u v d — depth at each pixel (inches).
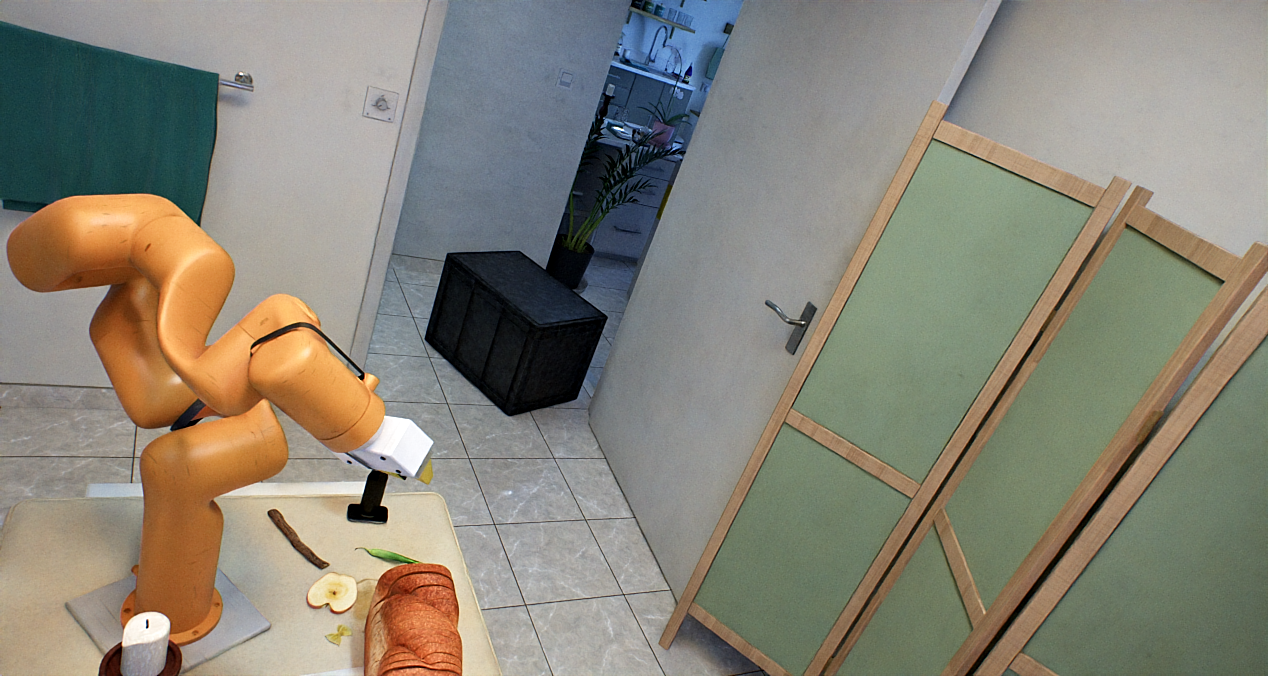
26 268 36.58
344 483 62.37
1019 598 55.90
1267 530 47.19
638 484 111.26
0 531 46.17
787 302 87.00
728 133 101.83
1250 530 47.59
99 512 48.54
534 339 116.27
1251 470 46.93
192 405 40.03
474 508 101.62
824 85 86.20
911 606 69.93
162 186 81.09
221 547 49.49
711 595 87.49
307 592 48.80
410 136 91.75
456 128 144.48
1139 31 64.27
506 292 121.84
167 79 76.49
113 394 93.77
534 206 159.20
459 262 125.54
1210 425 47.47
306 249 94.53
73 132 75.63
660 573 103.10
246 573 48.46
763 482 81.29
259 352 31.21
